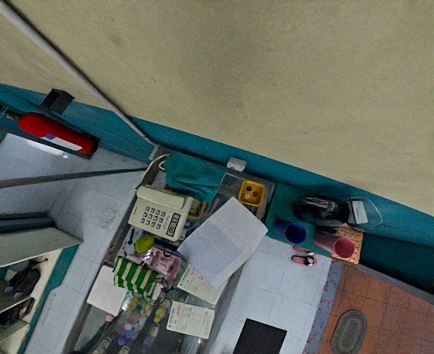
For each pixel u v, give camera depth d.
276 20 0.092
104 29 0.136
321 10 0.078
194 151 0.500
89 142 0.861
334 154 0.233
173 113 0.283
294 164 0.328
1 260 0.741
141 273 0.399
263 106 0.185
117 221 1.354
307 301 1.207
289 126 0.206
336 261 1.277
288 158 0.309
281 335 1.139
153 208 0.428
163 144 0.544
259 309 1.194
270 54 0.118
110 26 0.131
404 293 1.206
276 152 0.301
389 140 0.159
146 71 0.187
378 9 0.067
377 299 1.200
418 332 1.123
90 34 0.147
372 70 0.100
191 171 0.474
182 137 0.402
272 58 0.121
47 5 0.118
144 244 0.386
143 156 1.079
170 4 0.100
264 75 0.141
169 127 0.361
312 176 0.360
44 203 1.387
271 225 0.479
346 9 0.073
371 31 0.078
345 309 1.186
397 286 0.707
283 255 1.295
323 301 1.201
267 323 1.168
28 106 0.637
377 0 0.063
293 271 1.264
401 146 0.160
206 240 0.439
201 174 0.457
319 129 0.189
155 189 0.411
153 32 0.128
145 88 0.228
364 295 1.210
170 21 0.114
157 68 0.176
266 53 0.118
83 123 0.631
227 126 0.266
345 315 1.167
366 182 0.285
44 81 0.305
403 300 1.192
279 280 1.248
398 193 0.276
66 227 1.336
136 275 0.400
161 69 0.176
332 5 0.073
